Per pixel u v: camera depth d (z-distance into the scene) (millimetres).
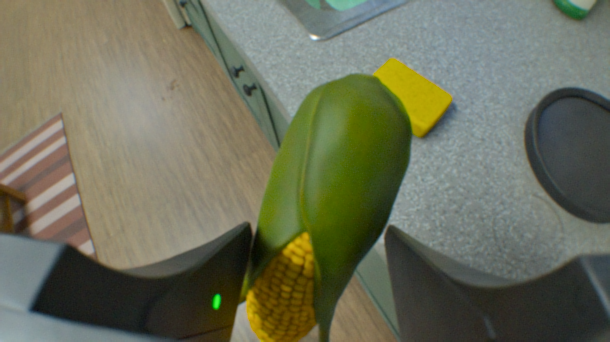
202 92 1580
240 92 1280
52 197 1445
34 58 1891
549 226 322
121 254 1307
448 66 414
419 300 101
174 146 1479
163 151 1475
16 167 1547
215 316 106
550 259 308
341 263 134
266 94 734
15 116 1705
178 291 78
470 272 83
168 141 1493
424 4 462
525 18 437
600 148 331
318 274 131
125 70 1708
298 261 132
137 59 1729
